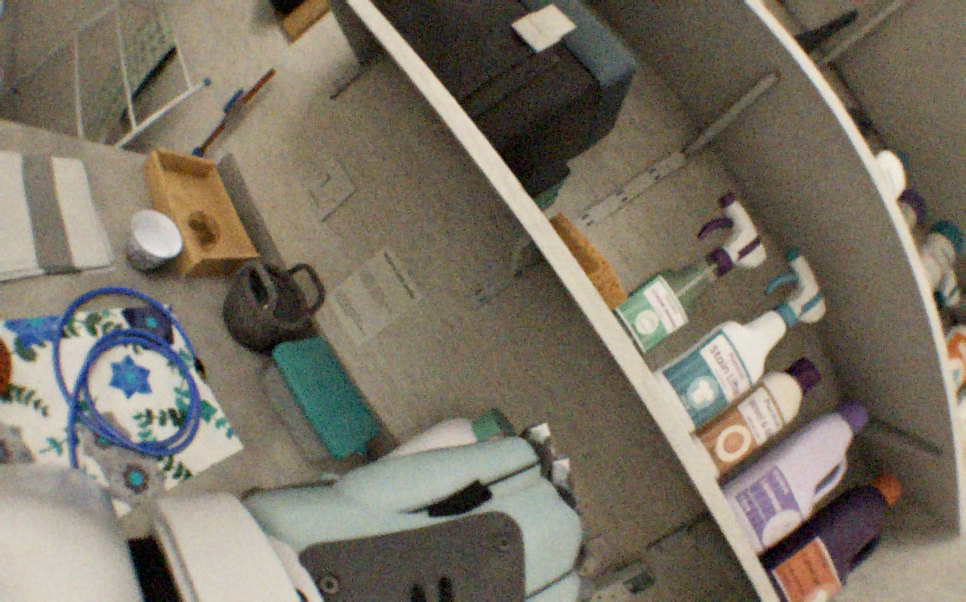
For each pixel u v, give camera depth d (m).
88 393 0.225
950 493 0.275
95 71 0.539
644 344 0.422
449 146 0.577
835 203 0.335
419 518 0.057
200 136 0.637
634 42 0.499
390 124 0.585
